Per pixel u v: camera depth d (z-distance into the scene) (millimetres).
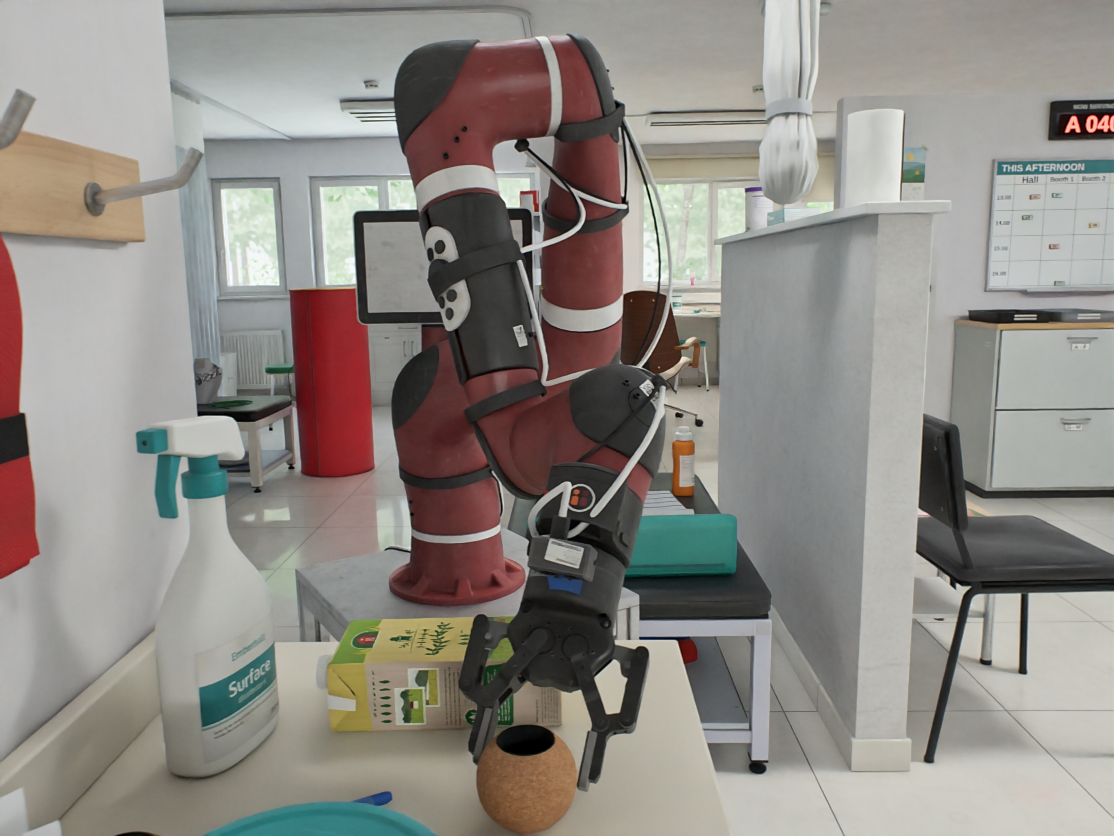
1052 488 4448
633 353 6556
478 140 888
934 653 2698
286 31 4608
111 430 721
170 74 5524
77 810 618
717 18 4501
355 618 1193
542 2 4189
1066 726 2257
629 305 6436
